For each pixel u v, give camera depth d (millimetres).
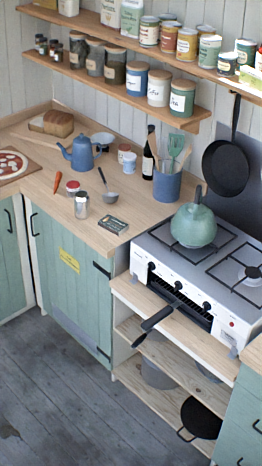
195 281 1895
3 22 2508
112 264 2121
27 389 2572
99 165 2540
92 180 2438
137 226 2178
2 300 2722
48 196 2329
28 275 2774
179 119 2073
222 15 1885
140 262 2072
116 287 2133
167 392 2453
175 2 2025
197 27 1893
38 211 2404
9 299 2757
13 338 2831
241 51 1772
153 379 2431
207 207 2018
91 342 2567
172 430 2412
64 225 2225
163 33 1916
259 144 2027
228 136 2132
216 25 1928
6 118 2811
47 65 2542
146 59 2297
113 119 2661
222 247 2025
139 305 2056
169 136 2298
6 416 2439
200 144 2278
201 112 2131
